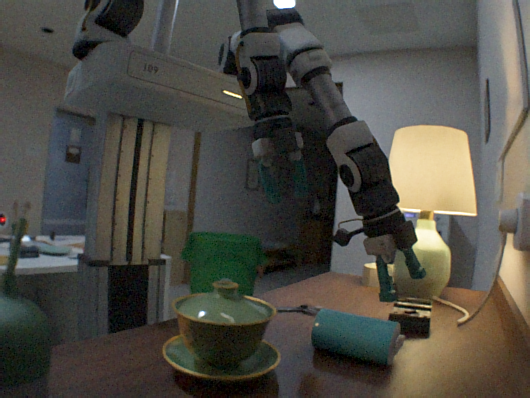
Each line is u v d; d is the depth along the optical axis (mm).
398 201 521
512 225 442
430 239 696
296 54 561
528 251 416
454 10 2264
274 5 2596
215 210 4810
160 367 333
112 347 361
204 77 699
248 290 2964
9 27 2820
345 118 533
